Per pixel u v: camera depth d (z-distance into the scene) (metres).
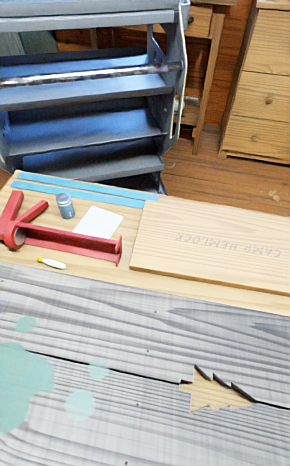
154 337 0.484
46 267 0.598
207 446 0.397
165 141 1.219
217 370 0.456
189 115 1.836
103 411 0.418
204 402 0.459
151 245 0.613
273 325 0.502
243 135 1.737
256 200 1.720
